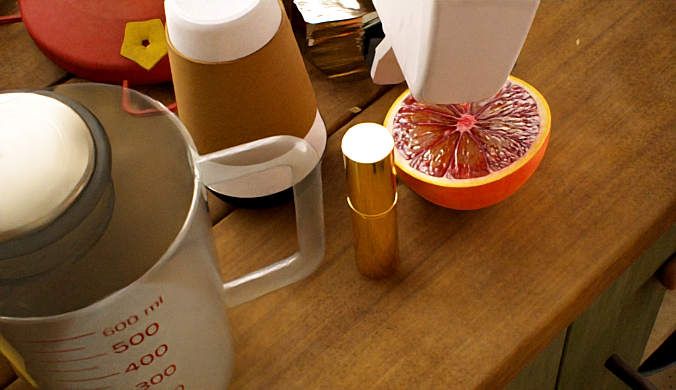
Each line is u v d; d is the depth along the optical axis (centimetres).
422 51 41.3
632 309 58.6
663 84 50.9
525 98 46.0
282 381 43.4
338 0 51.2
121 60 51.8
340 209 48.1
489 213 47.4
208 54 41.3
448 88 42.5
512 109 45.7
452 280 45.5
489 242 46.5
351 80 52.5
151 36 51.4
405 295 45.3
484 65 42.1
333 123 51.1
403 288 45.5
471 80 42.5
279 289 45.9
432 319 44.5
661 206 46.9
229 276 46.5
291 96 44.2
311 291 45.8
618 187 47.7
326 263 46.5
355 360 43.7
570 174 48.3
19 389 44.1
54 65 54.8
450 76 42.0
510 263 45.8
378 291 45.5
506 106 45.9
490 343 43.7
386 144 39.3
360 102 51.8
